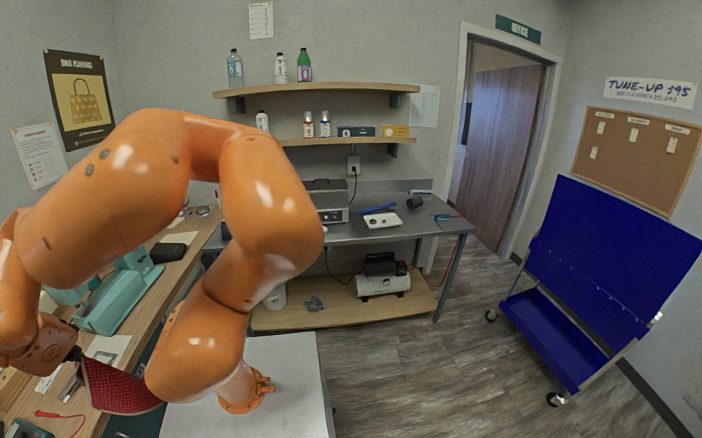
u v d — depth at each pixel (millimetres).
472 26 1070
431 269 2084
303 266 206
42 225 80
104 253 112
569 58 1154
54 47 432
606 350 986
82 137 706
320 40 1055
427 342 1375
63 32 449
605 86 941
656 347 634
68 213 87
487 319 1480
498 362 1163
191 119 185
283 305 1477
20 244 74
